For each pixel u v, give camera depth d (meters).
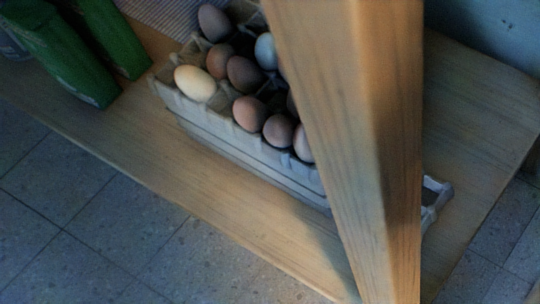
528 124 0.801
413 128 0.260
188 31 0.867
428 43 0.860
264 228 0.734
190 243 0.946
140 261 0.933
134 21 0.876
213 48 0.650
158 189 0.757
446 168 0.771
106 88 0.787
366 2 0.163
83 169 1.004
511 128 0.798
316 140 0.254
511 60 0.882
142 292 0.911
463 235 0.731
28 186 0.989
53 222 0.961
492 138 0.791
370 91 0.197
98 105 0.794
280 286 0.916
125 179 0.996
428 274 0.709
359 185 0.272
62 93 0.821
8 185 0.990
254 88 0.662
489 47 0.884
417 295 0.528
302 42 0.189
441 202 0.735
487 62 0.846
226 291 0.912
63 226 0.958
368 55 0.181
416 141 0.275
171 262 0.932
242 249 0.942
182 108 0.675
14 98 0.817
